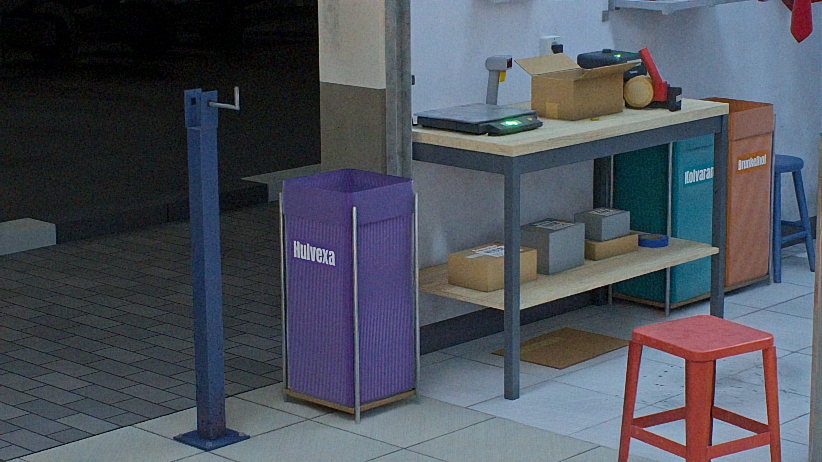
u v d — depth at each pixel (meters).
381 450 5.495
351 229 5.627
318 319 5.769
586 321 6.858
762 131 7.151
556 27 6.719
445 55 6.331
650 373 6.218
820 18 7.925
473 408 5.873
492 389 6.063
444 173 6.408
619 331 6.722
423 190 6.346
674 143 6.779
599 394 6.000
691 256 6.531
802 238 8.064
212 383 5.540
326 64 6.069
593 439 5.572
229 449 5.519
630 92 6.432
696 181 6.893
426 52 6.264
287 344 5.892
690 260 6.531
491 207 6.605
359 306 5.692
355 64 5.977
